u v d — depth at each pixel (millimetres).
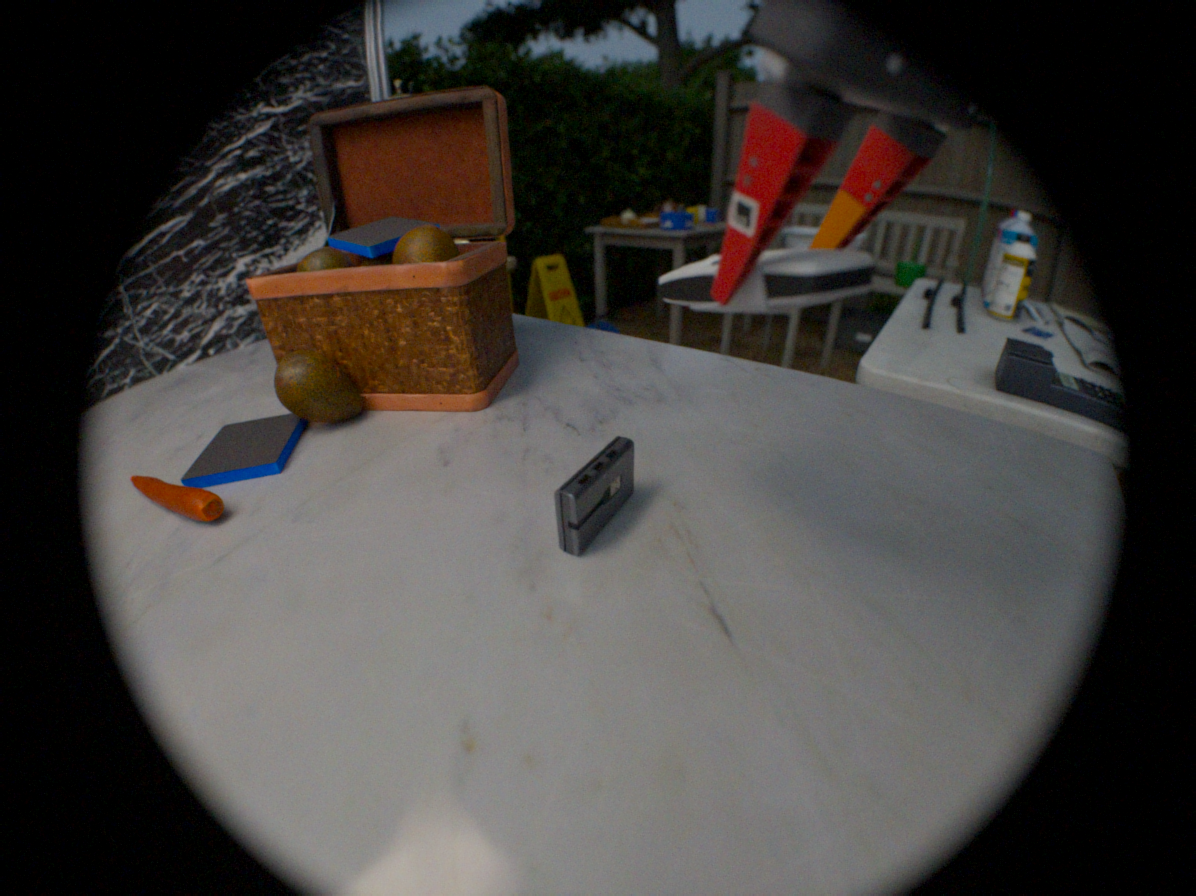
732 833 176
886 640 253
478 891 158
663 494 381
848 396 539
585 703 230
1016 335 783
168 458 454
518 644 261
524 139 2413
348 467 428
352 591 295
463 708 227
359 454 448
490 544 333
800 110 128
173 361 717
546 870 166
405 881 159
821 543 325
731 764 201
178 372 709
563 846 174
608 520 347
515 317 877
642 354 678
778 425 479
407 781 195
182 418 543
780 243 2580
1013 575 287
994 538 320
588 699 232
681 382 584
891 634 256
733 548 324
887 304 3281
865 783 188
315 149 540
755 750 206
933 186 3025
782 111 133
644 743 211
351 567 315
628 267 3709
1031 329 824
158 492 362
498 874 164
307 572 310
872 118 3052
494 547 330
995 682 222
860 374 643
